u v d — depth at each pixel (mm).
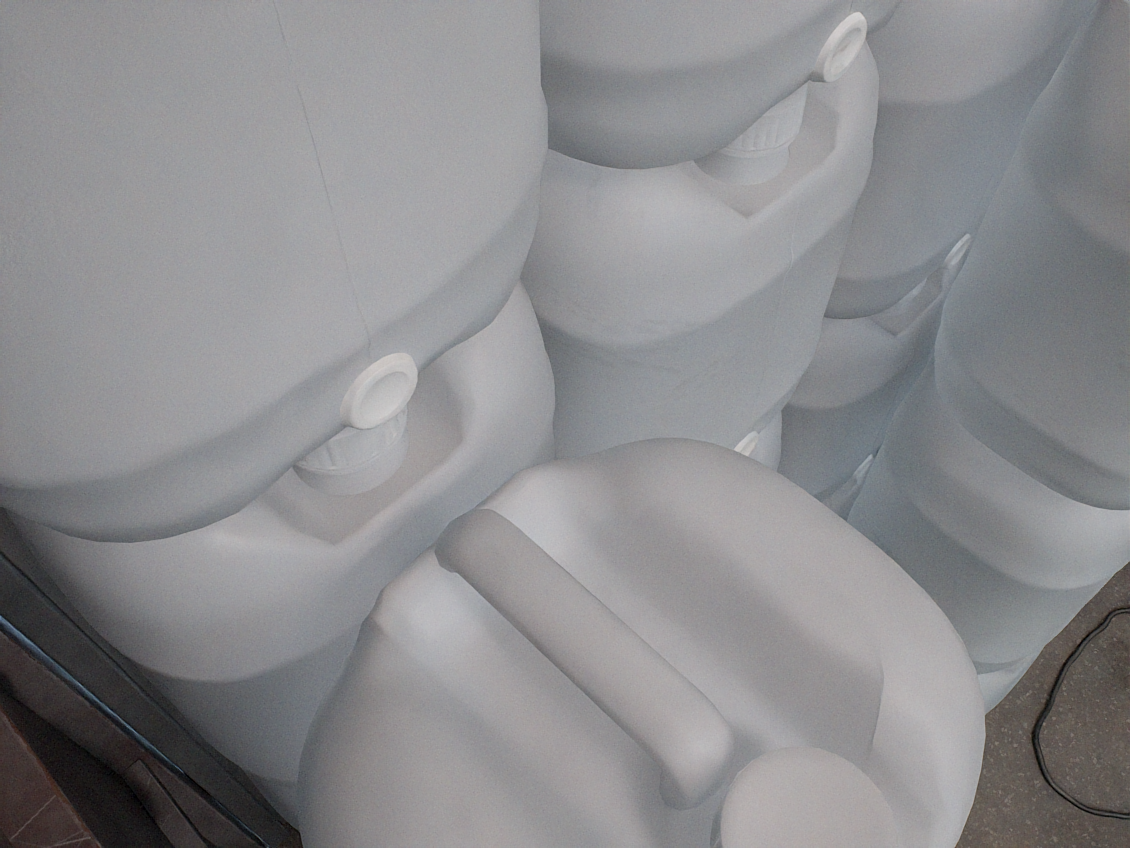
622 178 566
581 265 585
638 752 437
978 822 1463
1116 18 646
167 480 373
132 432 344
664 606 464
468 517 444
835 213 664
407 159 343
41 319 292
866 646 419
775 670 437
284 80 287
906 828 416
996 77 735
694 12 441
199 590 465
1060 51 804
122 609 474
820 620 425
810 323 767
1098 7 663
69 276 285
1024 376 783
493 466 545
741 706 446
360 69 304
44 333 296
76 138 257
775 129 577
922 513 984
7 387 310
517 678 454
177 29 256
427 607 450
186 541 459
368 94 312
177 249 299
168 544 458
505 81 367
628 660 405
